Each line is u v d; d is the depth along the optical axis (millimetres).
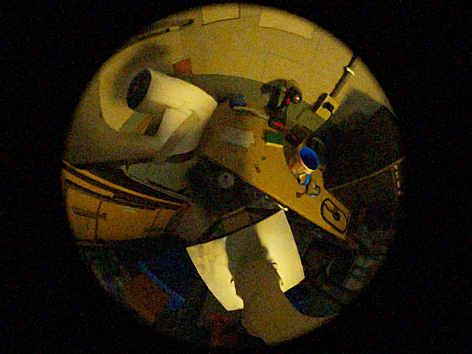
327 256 526
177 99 101
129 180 434
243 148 368
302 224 639
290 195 311
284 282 202
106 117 141
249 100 488
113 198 248
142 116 370
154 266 332
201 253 252
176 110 114
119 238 292
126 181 412
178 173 724
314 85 201
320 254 644
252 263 233
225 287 205
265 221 291
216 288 201
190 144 167
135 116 323
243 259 249
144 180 462
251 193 1132
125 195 326
